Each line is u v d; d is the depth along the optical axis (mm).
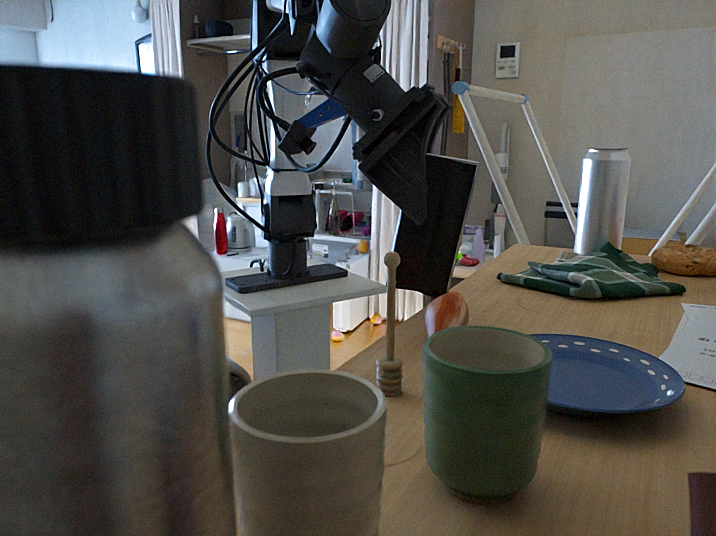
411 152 569
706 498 211
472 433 292
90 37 4901
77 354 107
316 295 875
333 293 885
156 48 3632
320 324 955
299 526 230
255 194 3838
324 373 282
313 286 924
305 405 286
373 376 474
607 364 476
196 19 3853
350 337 2970
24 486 111
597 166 844
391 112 546
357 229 3807
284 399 282
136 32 4642
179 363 121
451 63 3116
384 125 551
